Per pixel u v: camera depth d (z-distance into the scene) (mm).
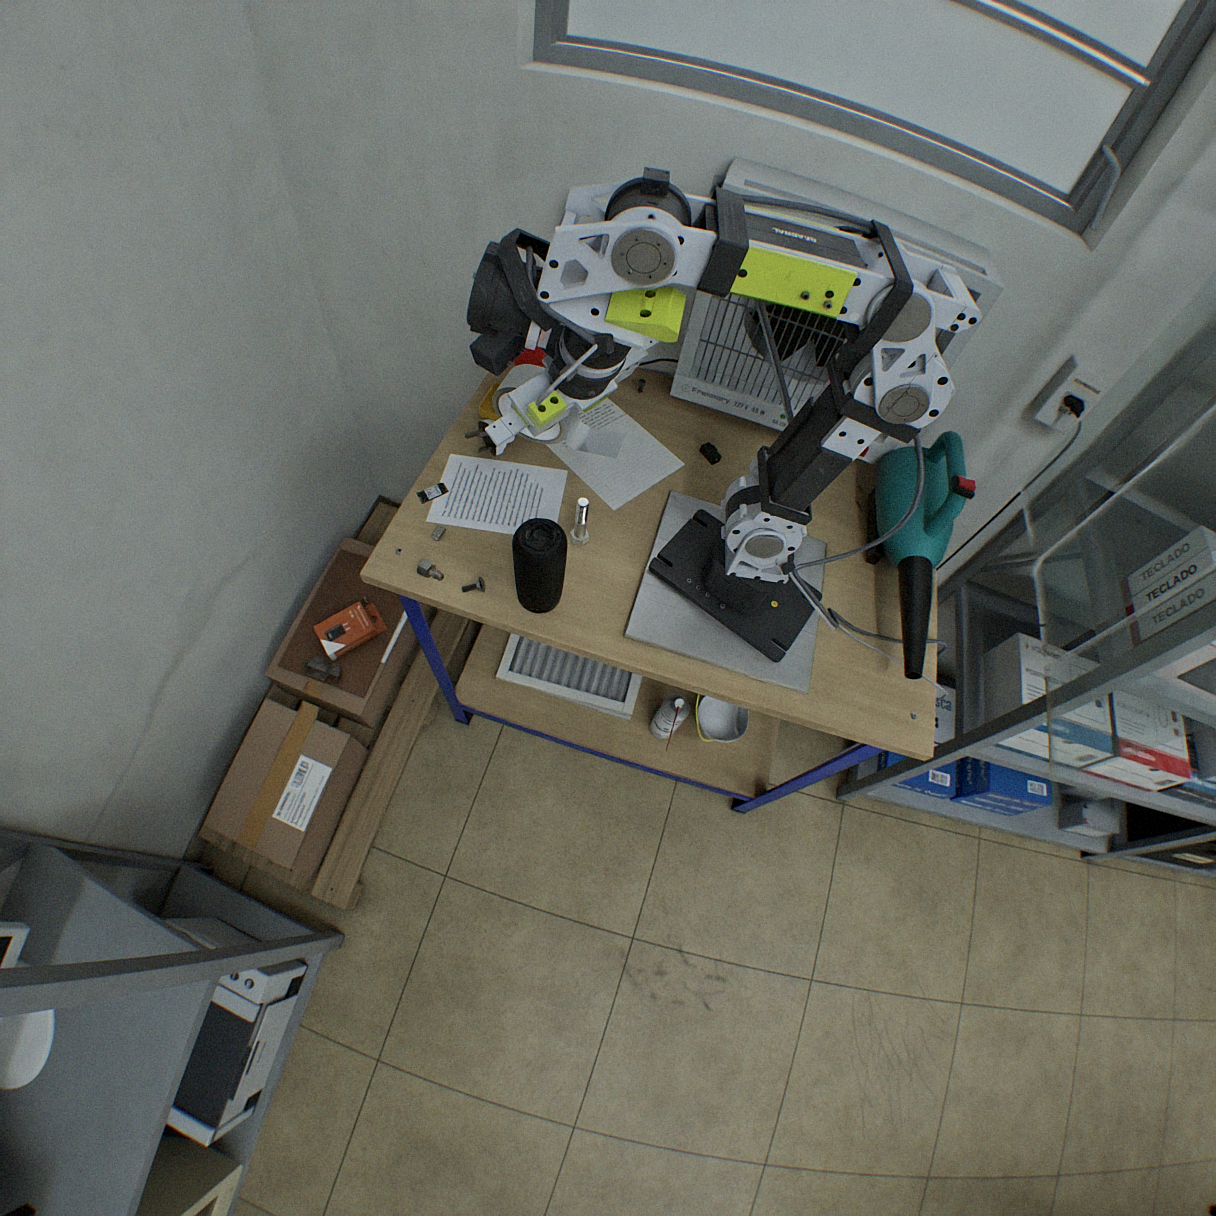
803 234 350
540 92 606
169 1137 693
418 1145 898
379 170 749
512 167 710
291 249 881
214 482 919
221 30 521
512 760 1346
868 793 1294
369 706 1194
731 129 593
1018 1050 1073
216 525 959
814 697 697
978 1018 1117
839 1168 934
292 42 577
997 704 933
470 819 1266
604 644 701
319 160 746
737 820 1332
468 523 763
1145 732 859
